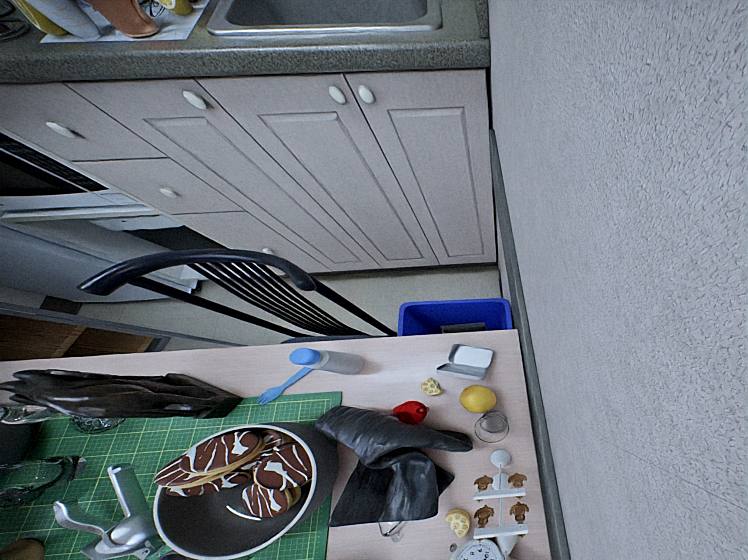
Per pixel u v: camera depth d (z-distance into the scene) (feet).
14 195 2.237
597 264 0.403
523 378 1.398
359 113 1.772
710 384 0.213
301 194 2.411
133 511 1.058
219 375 1.388
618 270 0.341
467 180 2.401
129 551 1.001
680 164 0.215
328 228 2.907
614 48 0.286
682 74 0.202
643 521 0.361
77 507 1.088
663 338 0.266
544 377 1.050
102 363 1.405
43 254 2.805
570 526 0.903
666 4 0.209
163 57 1.379
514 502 1.195
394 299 4.211
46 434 1.268
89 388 0.932
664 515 0.306
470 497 1.200
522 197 1.022
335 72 1.549
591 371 0.492
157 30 1.392
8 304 1.934
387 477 1.167
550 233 0.664
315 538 1.131
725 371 0.198
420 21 1.440
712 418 0.216
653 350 0.286
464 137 1.999
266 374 1.392
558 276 0.640
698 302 0.215
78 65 1.384
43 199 2.296
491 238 3.338
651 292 0.276
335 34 1.419
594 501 0.581
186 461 0.948
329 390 1.366
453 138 1.997
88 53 1.346
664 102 0.224
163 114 1.688
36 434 1.268
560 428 0.858
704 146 0.191
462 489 1.211
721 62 0.170
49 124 1.655
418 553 1.124
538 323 1.027
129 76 1.447
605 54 0.306
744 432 0.188
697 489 0.245
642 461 0.342
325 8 1.860
